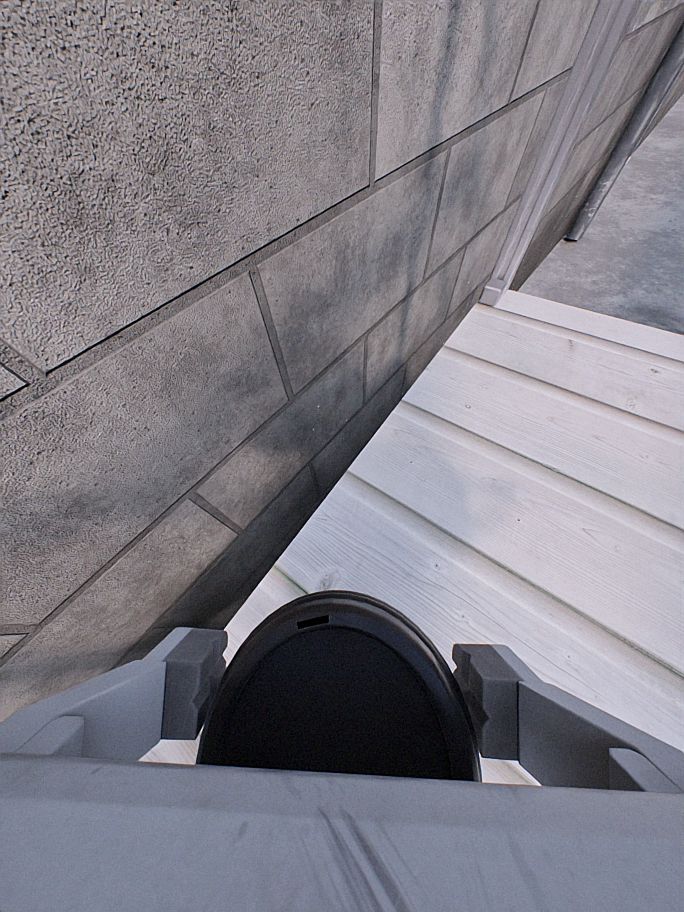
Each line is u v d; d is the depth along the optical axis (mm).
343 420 644
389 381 743
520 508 186
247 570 670
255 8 184
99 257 189
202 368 293
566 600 158
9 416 196
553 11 441
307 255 321
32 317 180
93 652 395
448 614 159
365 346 541
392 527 186
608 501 184
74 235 175
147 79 165
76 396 220
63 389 212
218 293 265
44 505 244
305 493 699
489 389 240
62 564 287
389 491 199
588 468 197
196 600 551
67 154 157
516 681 65
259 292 298
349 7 225
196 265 238
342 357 497
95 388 228
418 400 239
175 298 238
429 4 276
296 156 254
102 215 180
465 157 466
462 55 344
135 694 60
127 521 322
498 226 766
